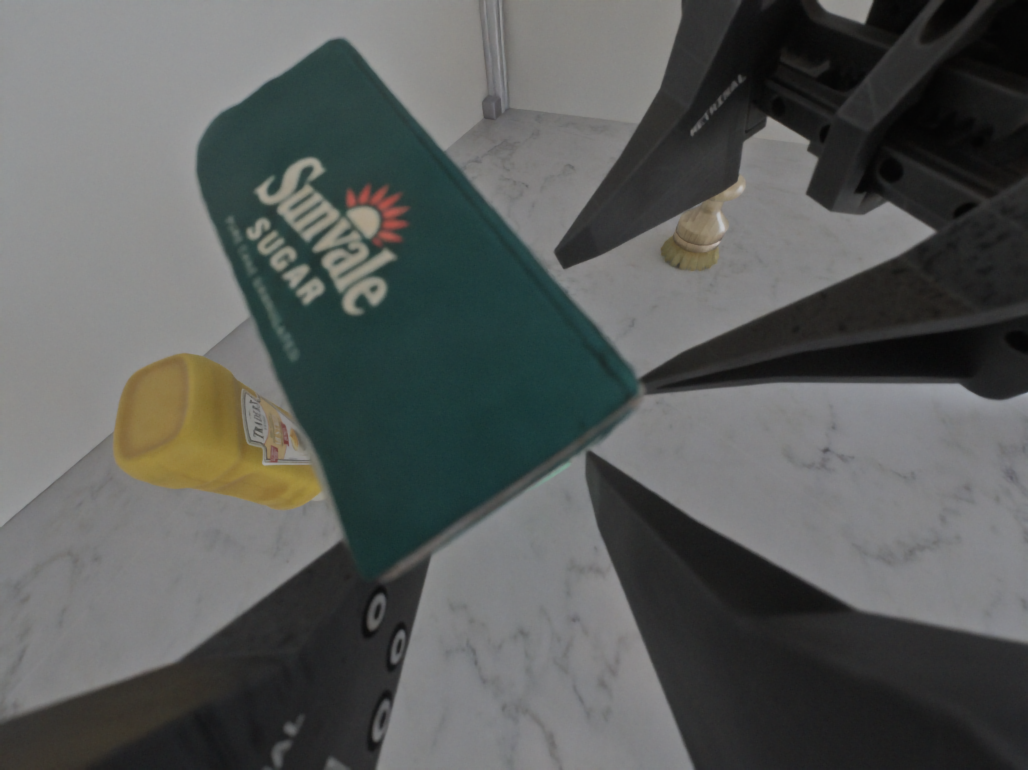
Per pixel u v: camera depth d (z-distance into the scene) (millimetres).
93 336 287
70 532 274
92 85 241
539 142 569
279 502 215
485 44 566
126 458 142
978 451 251
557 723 192
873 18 83
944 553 220
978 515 230
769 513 240
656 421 285
